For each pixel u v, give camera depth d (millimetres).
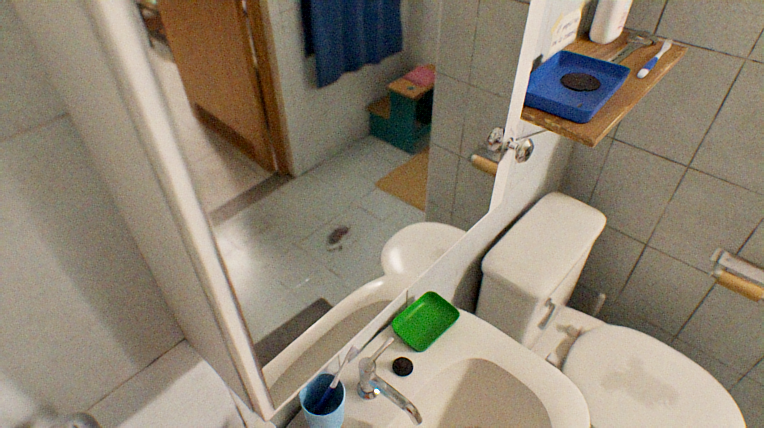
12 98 322
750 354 1419
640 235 1464
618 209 1470
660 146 1286
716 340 1472
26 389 431
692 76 1150
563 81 899
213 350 456
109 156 331
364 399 869
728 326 1421
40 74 328
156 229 350
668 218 1375
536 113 832
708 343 1496
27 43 315
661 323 1578
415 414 786
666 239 1412
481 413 949
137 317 489
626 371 1333
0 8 297
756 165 1154
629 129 1319
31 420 450
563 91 880
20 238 368
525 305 1166
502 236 1334
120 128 274
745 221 1237
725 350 1468
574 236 1255
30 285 390
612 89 830
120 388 516
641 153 1331
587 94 870
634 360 1356
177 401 598
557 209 1332
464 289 1293
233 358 419
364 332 928
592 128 795
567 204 1347
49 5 245
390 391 811
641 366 1343
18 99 325
